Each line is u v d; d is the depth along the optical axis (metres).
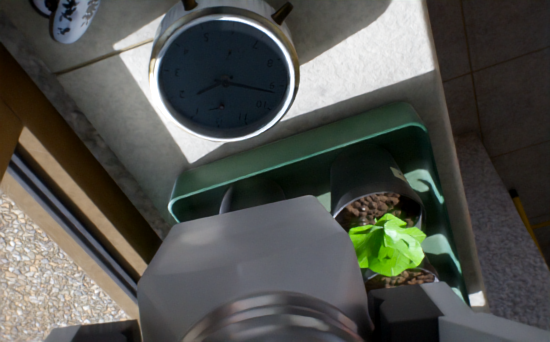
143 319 0.115
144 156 0.449
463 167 1.591
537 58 1.521
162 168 0.459
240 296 0.100
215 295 0.107
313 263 0.112
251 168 0.428
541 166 1.790
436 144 0.467
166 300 0.112
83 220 0.433
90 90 0.406
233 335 0.083
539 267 1.314
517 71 1.543
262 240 0.127
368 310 0.114
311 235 0.122
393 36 0.397
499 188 1.501
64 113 0.442
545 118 1.662
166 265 0.123
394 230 0.408
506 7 1.414
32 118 0.380
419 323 0.097
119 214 0.452
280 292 0.099
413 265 0.420
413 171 0.479
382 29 0.393
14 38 0.399
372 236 0.411
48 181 0.404
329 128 0.432
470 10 1.411
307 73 0.411
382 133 0.407
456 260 0.516
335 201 0.423
